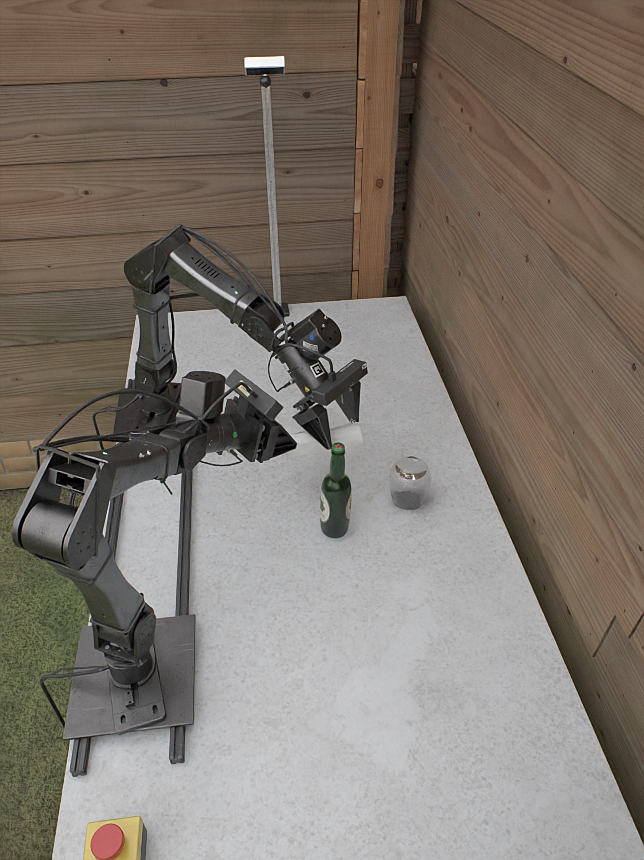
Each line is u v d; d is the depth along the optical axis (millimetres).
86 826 924
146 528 1325
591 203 1001
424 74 1771
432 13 1663
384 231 2009
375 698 1059
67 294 2012
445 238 1711
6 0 1528
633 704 1009
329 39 1664
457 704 1051
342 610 1181
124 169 1800
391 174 1899
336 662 1106
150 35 1608
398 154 2069
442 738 1012
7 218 1840
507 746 1002
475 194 1473
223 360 1754
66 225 1873
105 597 892
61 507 788
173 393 1591
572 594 1175
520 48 1193
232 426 1104
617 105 913
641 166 869
